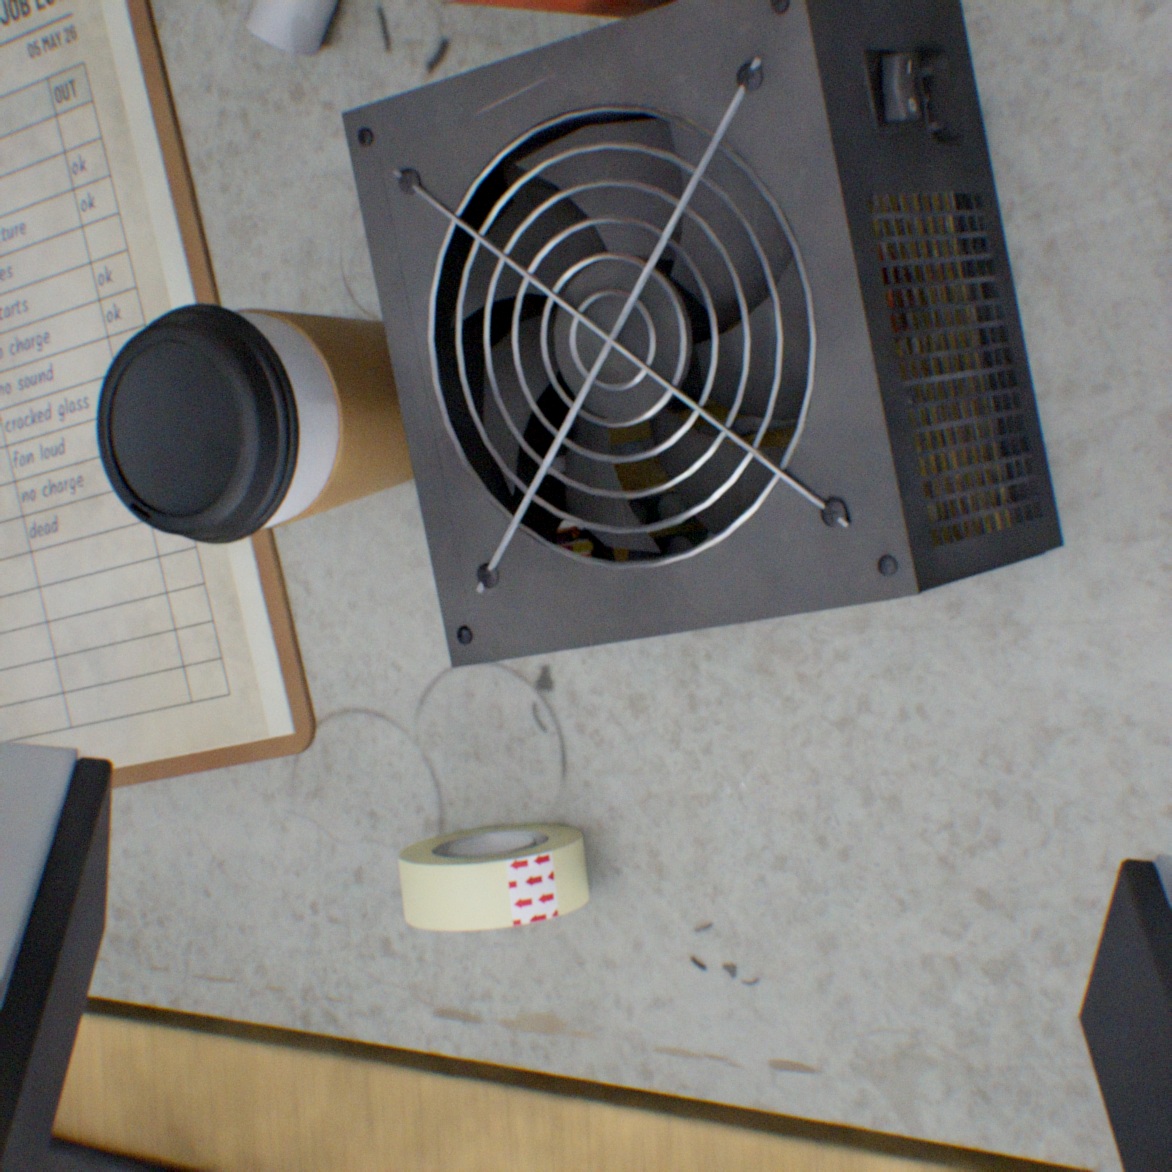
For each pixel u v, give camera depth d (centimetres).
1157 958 13.6
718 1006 73.6
